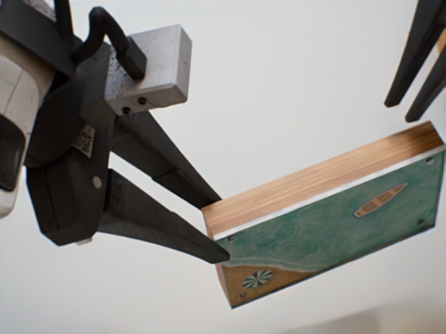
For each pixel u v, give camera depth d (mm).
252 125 831
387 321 736
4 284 740
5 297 735
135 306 736
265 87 853
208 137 822
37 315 728
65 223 487
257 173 805
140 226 528
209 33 884
